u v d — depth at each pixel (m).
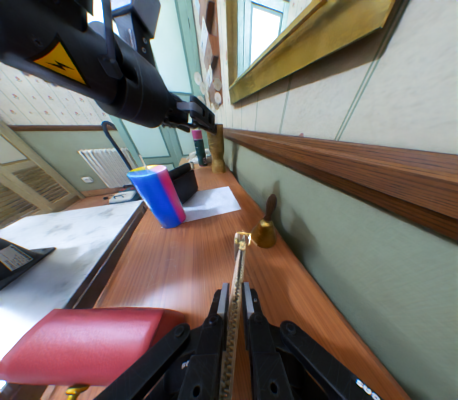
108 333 0.090
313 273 0.237
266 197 0.365
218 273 0.197
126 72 0.109
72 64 0.083
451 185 0.080
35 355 0.082
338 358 0.126
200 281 0.187
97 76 0.095
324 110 0.158
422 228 0.102
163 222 0.265
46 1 0.069
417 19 0.086
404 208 0.104
